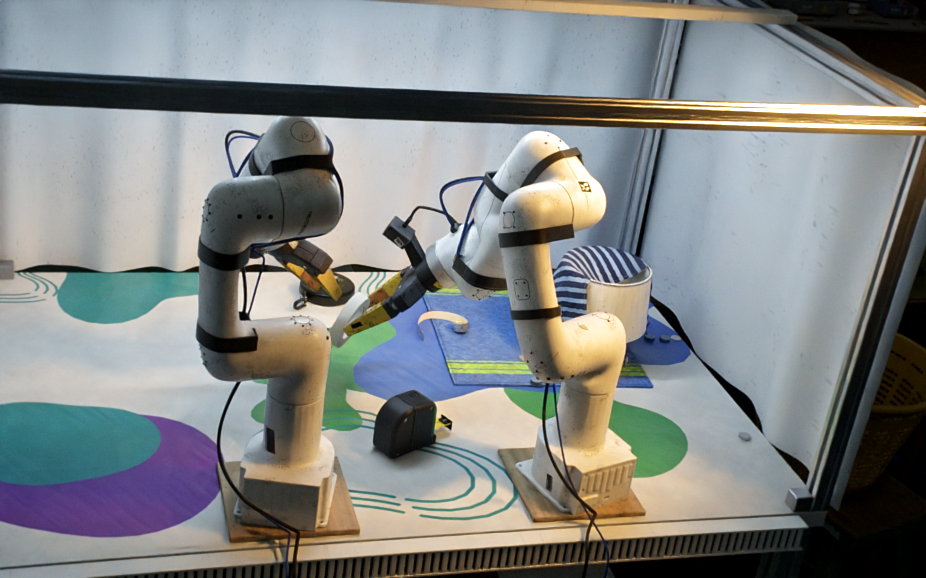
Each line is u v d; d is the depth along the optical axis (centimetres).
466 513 187.2
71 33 221.0
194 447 193.2
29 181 230.3
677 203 252.4
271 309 235.4
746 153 224.6
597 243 268.3
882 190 190.8
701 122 162.5
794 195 214.2
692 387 230.1
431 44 237.6
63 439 190.9
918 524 271.8
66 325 220.6
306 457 177.6
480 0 191.7
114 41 222.1
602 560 188.7
